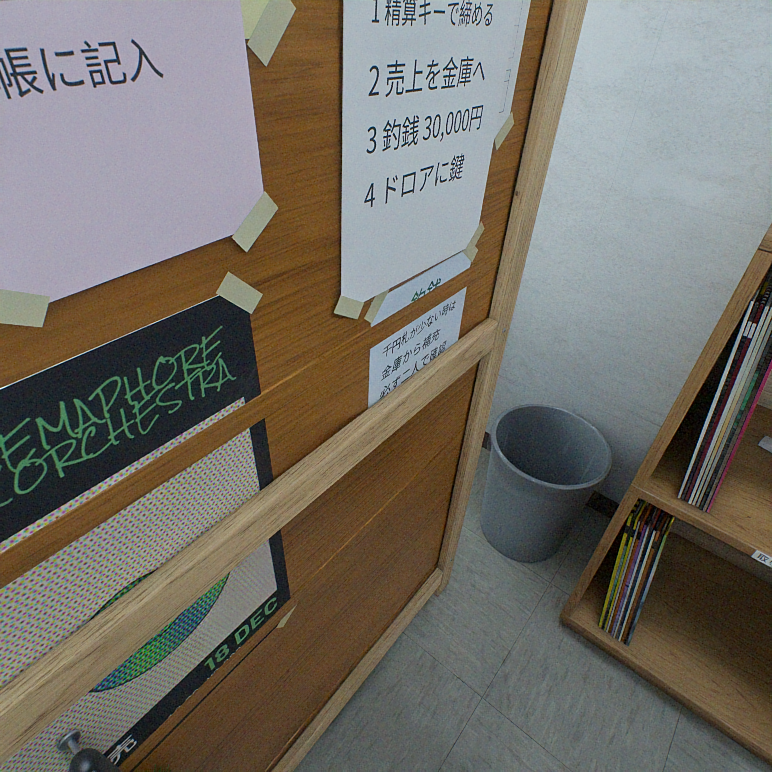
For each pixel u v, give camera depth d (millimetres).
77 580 315
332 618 701
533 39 467
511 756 881
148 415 304
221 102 252
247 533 409
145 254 255
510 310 676
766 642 984
